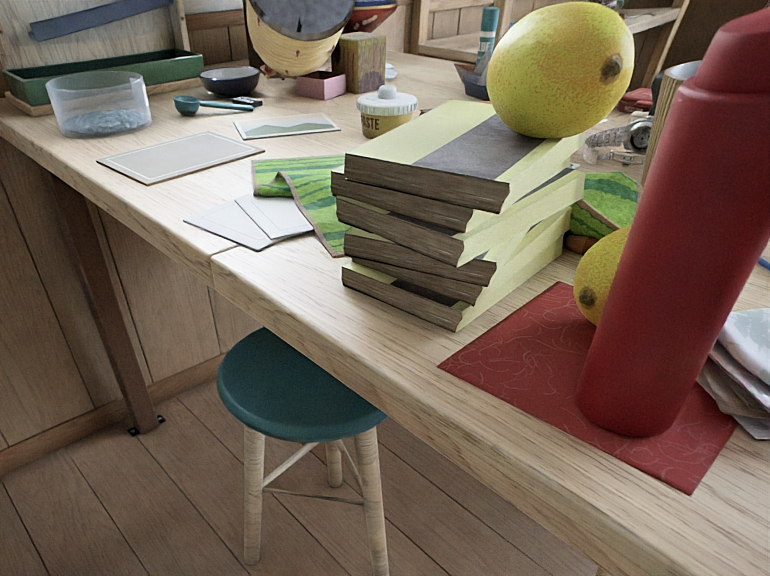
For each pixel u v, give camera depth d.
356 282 0.421
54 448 1.362
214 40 1.112
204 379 1.553
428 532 1.164
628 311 0.263
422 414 0.336
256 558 1.104
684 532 0.254
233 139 0.717
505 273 0.391
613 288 0.273
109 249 1.200
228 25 1.112
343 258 0.469
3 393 1.213
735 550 0.247
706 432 0.301
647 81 1.766
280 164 0.645
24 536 1.179
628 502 0.268
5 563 1.130
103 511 1.225
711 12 2.069
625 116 0.786
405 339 0.377
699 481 0.277
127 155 0.677
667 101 0.469
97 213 1.143
